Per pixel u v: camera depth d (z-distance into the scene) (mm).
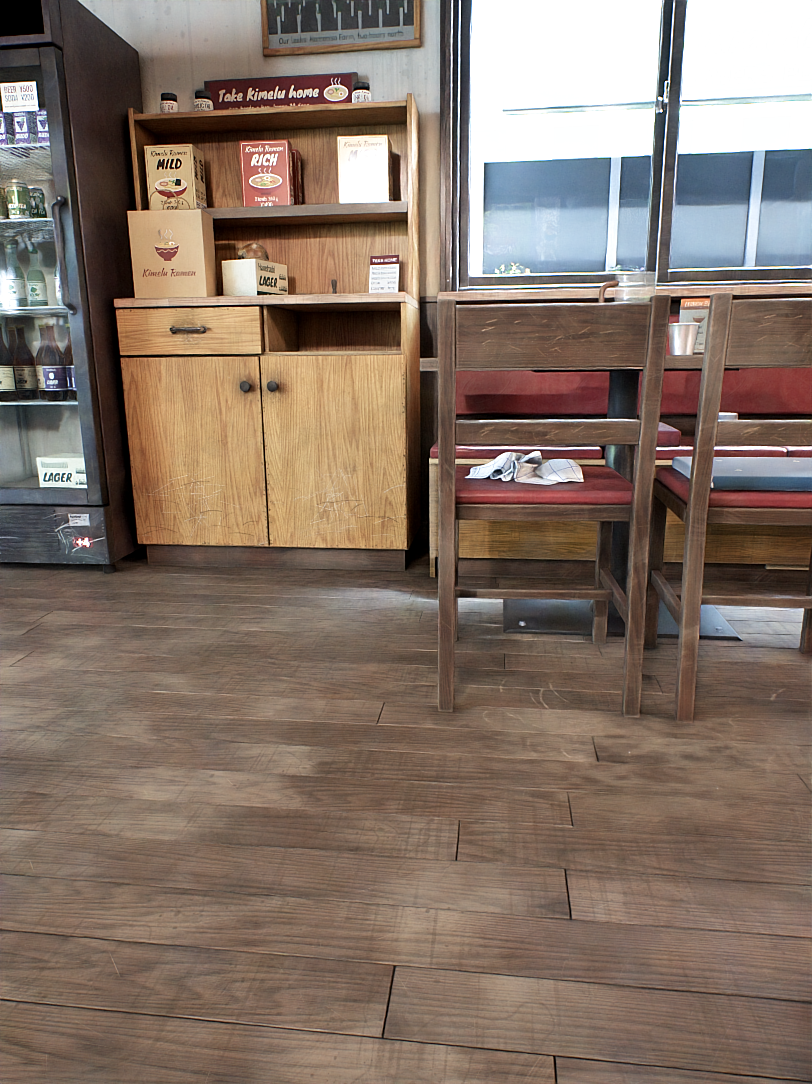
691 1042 789
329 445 2464
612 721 1490
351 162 2466
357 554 2578
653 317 1312
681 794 1238
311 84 2575
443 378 1380
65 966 897
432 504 2434
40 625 2073
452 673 1523
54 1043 795
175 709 1561
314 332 2785
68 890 1027
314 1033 804
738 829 1144
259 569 2612
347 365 2396
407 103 2397
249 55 2614
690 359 1615
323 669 1756
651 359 1336
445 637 1511
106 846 1120
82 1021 822
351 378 2404
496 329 1344
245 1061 773
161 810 1209
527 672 1728
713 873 1047
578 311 1321
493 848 1106
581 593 1675
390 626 2037
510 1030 805
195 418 2499
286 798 1238
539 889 1019
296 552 2604
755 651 1837
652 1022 813
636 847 1105
